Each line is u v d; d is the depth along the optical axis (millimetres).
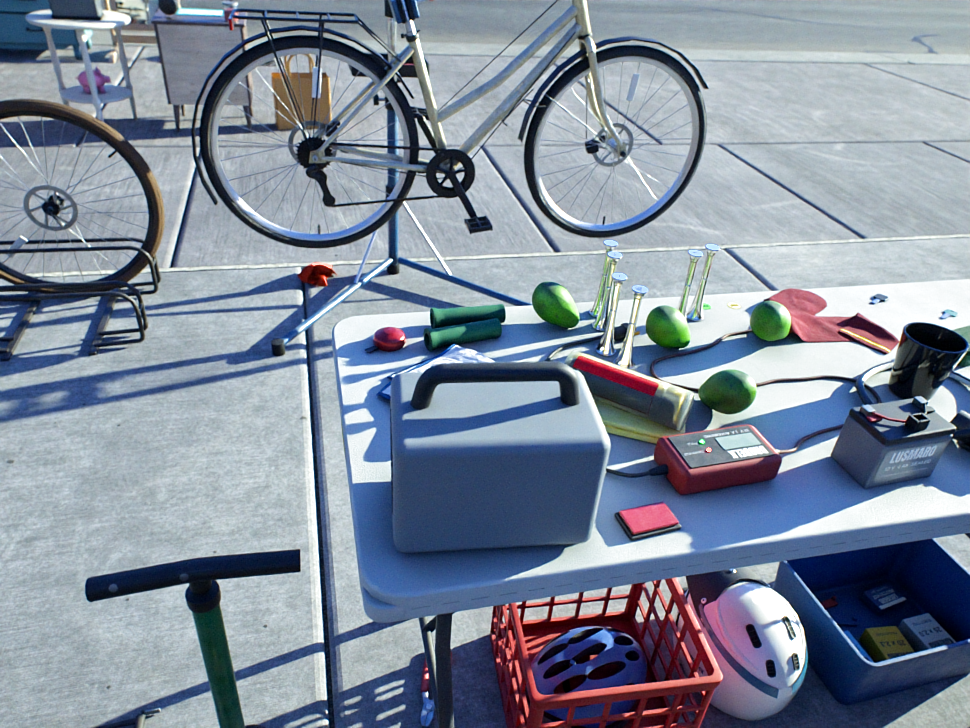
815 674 1574
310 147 2271
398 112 2345
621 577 847
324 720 1418
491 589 802
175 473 1944
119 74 5252
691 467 914
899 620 1705
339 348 1162
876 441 939
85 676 1457
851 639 1600
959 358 1087
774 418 1086
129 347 2417
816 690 1543
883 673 1452
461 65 6313
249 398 2234
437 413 773
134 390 2228
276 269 2948
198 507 1849
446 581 794
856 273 3300
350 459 947
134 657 1497
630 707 1420
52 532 1752
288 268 2962
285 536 1789
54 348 2383
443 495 762
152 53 5854
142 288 2745
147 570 935
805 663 1408
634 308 1116
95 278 2783
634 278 3106
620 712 1399
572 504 796
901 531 931
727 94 6082
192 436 2071
